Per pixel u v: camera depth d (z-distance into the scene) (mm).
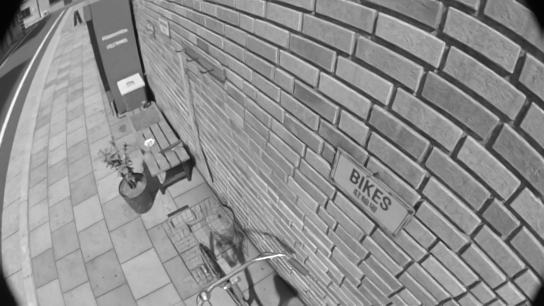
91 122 3461
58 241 2040
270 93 1035
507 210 412
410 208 671
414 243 712
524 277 377
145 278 1957
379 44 562
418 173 617
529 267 368
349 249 1036
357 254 1017
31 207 2262
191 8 1319
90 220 2292
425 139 565
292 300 1927
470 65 388
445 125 496
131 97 3003
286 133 1067
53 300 1573
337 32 638
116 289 1832
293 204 1289
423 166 604
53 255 1912
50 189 2502
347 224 975
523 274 381
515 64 301
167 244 2221
